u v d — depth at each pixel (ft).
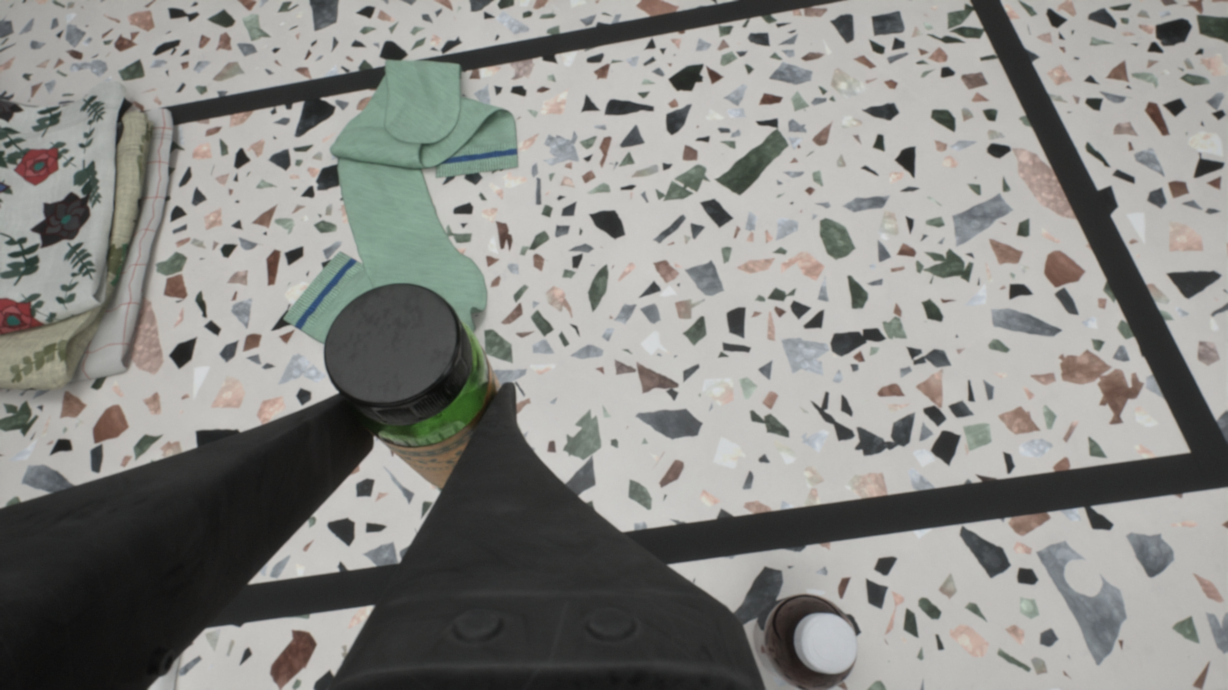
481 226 1.921
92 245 1.856
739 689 0.198
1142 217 1.759
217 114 2.164
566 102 2.063
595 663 0.198
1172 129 1.849
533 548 0.269
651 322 1.765
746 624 1.476
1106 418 1.576
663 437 1.648
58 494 0.326
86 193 1.969
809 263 1.790
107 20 2.375
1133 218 1.760
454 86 2.055
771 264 1.799
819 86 2.005
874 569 1.496
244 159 2.086
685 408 1.670
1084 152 1.846
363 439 0.575
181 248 1.980
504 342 1.779
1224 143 1.820
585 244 1.870
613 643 0.207
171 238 1.997
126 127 1.999
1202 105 1.870
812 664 1.094
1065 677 1.389
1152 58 1.942
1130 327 1.651
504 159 1.993
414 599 0.233
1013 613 1.440
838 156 1.908
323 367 1.796
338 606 1.563
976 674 1.404
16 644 0.232
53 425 1.800
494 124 2.045
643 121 2.012
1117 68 1.940
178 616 0.320
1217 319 1.641
